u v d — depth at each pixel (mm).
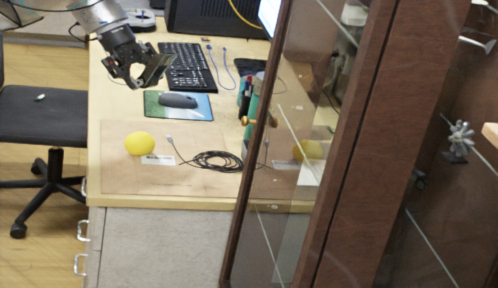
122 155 2014
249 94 2299
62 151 2943
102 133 2116
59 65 4390
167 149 2075
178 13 2914
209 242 1942
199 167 1999
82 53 4603
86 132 2718
